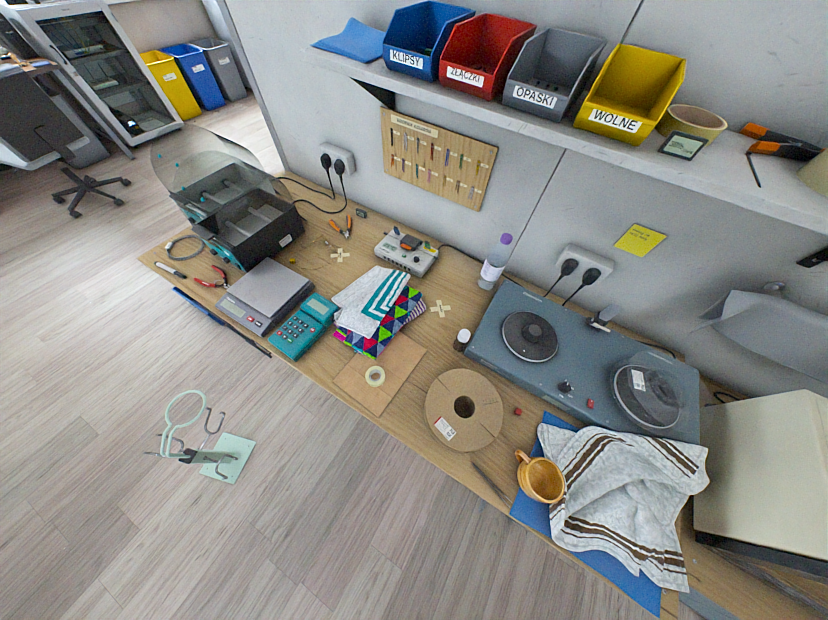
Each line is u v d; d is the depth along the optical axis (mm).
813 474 488
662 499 608
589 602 1163
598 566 553
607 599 1172
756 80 408
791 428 550
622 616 1147
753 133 436
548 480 620
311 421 1479
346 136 904
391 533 1245
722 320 646
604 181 609
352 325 759
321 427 1466
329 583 1144
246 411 1486
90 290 1832
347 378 725
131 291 1848
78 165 2496
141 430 1404
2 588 1077
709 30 397
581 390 691
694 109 433
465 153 721
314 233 1019
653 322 813
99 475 1292
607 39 454
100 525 1196
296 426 1461
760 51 388
